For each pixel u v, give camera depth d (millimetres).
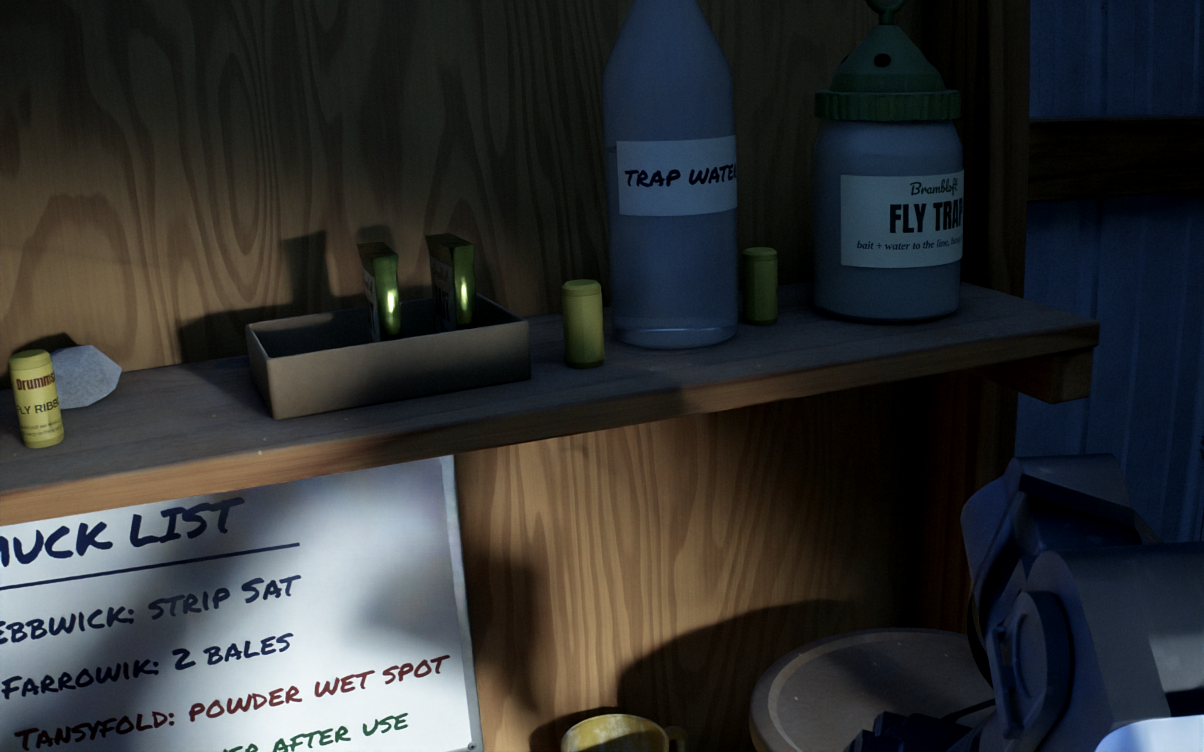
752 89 840
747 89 839
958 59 844
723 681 971
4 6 639
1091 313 1291
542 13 768
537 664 899
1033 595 292
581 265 827
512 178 791
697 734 977
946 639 839
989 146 829
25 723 750
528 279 815
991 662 314
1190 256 1320
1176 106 1252
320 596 810
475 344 643
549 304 825
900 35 732
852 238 742
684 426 892
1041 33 1159
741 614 960
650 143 673
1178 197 1293
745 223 867
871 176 723
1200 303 1348
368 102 741
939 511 960
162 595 766
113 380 656
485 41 759
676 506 908
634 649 929
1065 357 748
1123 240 1271
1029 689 296
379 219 764
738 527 935
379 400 628
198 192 715
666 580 923
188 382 691
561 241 816
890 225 729
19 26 646
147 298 720
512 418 606
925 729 433
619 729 910
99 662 760
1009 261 858
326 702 833
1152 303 1314
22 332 694
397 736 862
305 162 736
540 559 876
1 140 659
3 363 694
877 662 819
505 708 899
